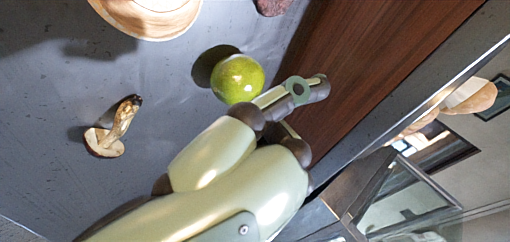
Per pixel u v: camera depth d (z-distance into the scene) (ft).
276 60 0.947
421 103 0.704
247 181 0.203
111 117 0.608
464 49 0.588
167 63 0.593
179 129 0.867
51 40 0.393
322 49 0.907
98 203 0.892
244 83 0.633
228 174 0.206
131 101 0.584
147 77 0.585
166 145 0.893
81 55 0.443
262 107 0.261
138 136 0.741
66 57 0.429
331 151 1.042
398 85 0.739
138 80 0.574
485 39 0.553
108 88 0.536
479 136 8.454
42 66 0.414
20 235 4.745
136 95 0.594
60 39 0.401
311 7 0.822
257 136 0.257
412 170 1.858
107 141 0.579
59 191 0.695
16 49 0.372
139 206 0.182
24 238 4.906
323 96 0.324
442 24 0.605
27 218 0.694
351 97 0.877
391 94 0.762
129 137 0.716
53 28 0.383
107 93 0.545
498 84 7.616
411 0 0.639
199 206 0.181
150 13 0.433
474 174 8.945
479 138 8.473
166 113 0.744
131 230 0.164
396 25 0.686
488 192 8.788
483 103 0.973
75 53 0.433
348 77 0.860
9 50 0.367
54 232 0.846
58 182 0.663
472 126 8.517
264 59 0.882
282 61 0.988
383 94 0.781
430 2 0.609
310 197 1.438
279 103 0.271
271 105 0.266
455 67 0.613
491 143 8.258
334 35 0.849
